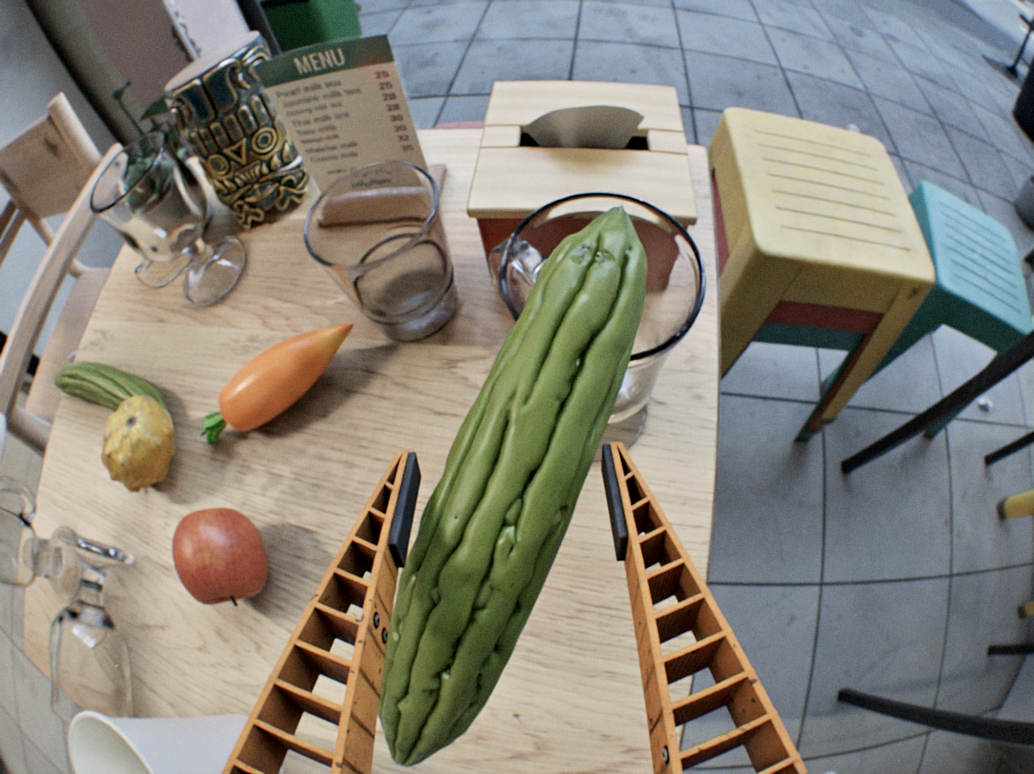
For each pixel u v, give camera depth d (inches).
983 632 30.22
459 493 4.84
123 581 11.63
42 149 14.76
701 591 3.67
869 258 20.49
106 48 25.03
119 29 23.60
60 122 13.44
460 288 14.21
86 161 16.07
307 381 12.41
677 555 4.08
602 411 5.25
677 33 63.47
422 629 4.80
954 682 29.05
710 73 58.89
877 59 62.13
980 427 37.93
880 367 34.01
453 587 4.65
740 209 22.92
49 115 12.91
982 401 38.25
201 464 12.89
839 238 21.00
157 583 11.60
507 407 4.88
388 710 4.97
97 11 20.73
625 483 4.80
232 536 10.01
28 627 10.87
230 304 14.88
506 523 4.76
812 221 21.45
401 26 69.88
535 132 11.43
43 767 27.94
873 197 21.93
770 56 60.87
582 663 10.41
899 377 40.94
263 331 14.33
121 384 12.78
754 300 23.79
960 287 24.73
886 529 36.02
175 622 11.15
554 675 10.36
